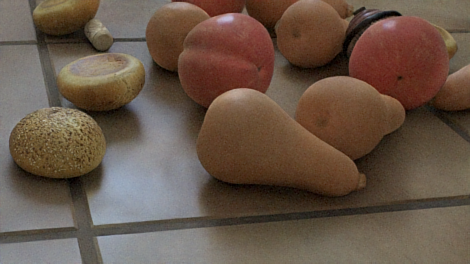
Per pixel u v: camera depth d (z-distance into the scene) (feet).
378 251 1.468
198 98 1.910
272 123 1.536
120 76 1.854
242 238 1.484
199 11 2.107
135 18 2.656
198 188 1.645
